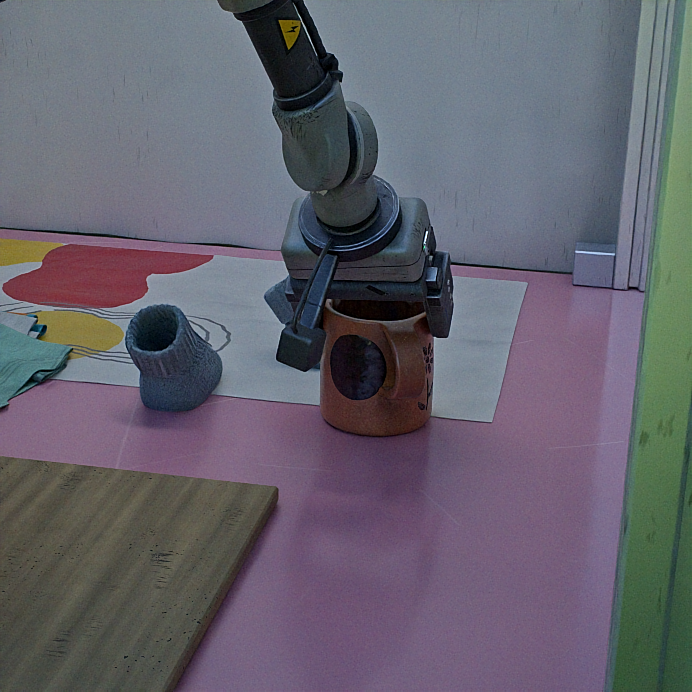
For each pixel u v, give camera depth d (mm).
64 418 1032
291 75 829
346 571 828
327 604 792
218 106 1427
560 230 1398
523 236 1405
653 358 366
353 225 912
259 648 747
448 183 1408
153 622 747
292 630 765
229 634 760
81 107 1457
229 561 811
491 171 1392
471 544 863
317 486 934
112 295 1301
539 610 791
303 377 1119
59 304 1273
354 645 752
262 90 1403
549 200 1389
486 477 954
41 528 844
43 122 1470
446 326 986
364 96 1389
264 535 868
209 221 1471
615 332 1241
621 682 401
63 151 1478
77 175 1484
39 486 897
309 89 837
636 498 380
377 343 984
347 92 1394
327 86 842
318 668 731
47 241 1471
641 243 1347
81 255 1423
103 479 909
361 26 1366
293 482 939
